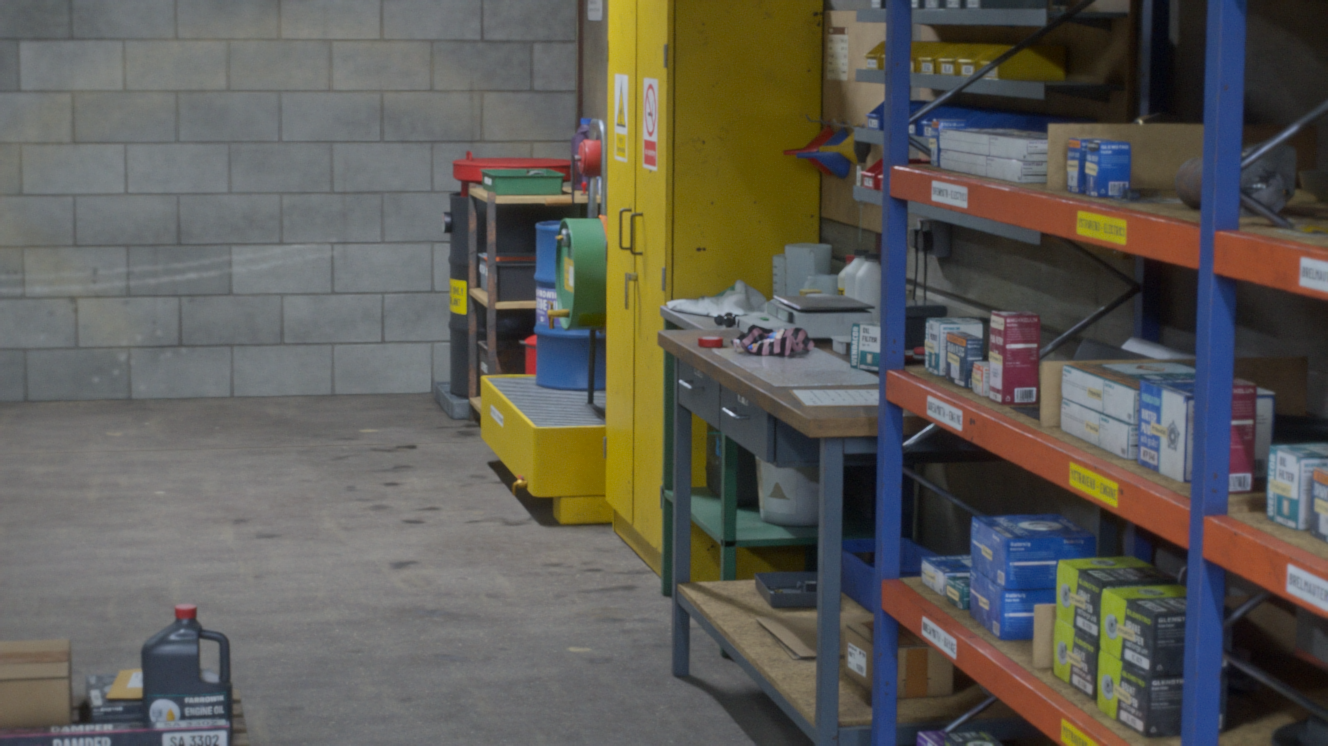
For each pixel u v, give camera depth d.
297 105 11.463
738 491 7.371
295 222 11.530
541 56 11.663
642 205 7.938
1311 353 4.592
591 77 11.339
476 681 6.693
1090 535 4.656
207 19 11.330
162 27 11.294
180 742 5.510
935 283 6.683
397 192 11.613
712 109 7.598
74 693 6.529
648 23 7.796
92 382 11.436
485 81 11.625
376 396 11.646
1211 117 3.572
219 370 11.547
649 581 7.896
